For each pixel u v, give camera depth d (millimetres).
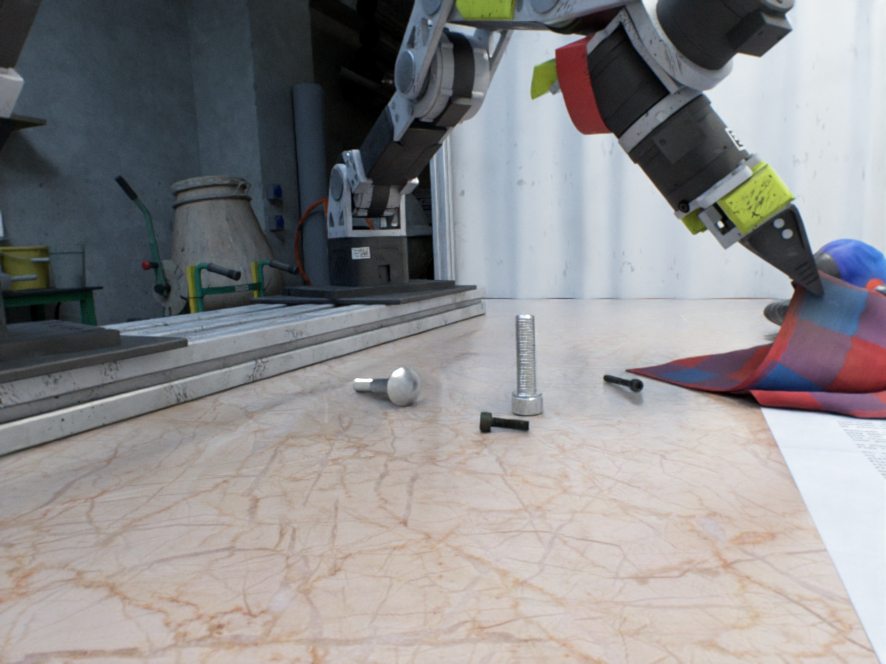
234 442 328
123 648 158
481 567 190
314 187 3838
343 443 319
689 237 988
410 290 741
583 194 1050
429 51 536
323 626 164
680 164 377
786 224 370
